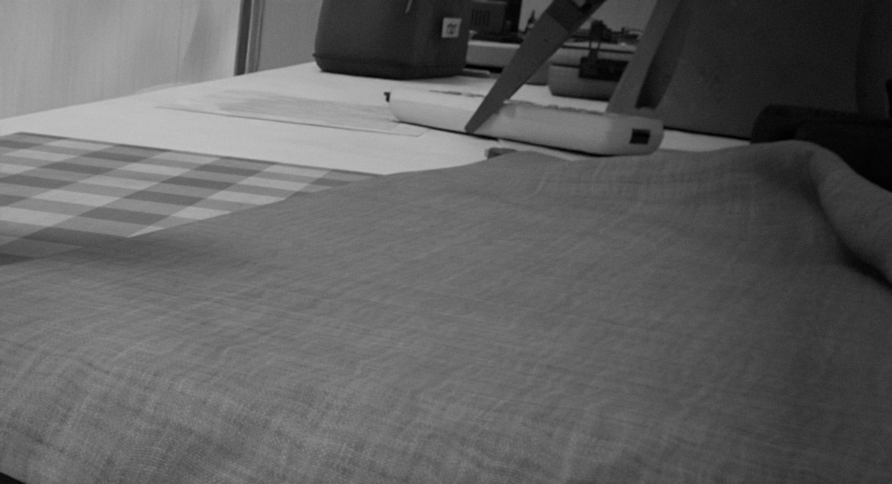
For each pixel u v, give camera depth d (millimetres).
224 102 1025
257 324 357
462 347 353
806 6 1106
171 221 509
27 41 1215
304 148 784
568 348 362
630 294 439
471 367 334
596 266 482
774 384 344
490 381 323
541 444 294
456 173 714
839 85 1106
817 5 1105
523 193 652
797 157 585
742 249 548
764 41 1113
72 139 721
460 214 571
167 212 527
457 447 295
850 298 466
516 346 359
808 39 1106
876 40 1120
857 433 307
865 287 489
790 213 593
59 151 671
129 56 1495
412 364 332
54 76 1291
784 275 498
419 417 301
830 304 453
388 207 573
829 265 529
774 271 505
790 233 583
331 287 409
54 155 655
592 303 420
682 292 450
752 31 1117
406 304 396
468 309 397
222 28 1862
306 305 383
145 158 674
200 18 1747
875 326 425
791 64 1107
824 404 330
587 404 309
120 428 306
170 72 1651
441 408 304
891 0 1124
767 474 286
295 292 398
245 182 624
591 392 320
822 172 555
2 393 314
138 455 304
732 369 355
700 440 294
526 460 292
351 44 1477
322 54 1498
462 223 549
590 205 633
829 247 563
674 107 1145
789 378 352
